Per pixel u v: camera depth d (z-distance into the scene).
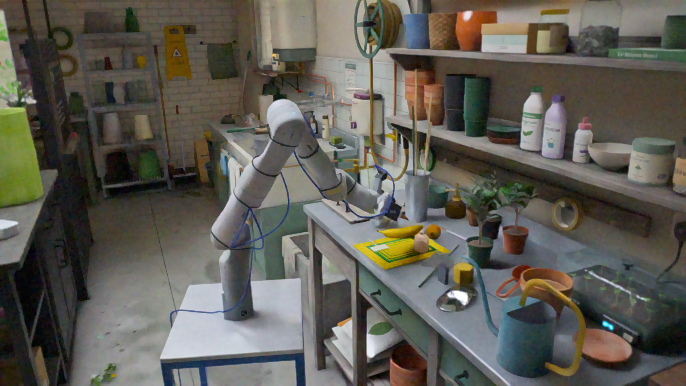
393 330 2.172
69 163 3.373
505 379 1.104
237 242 1.515
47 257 2.318
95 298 3.226
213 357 1.428
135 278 3.485
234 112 5.936
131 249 3.962
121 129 5.236
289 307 1.666
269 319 1.598
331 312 2.536
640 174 1.237
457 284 1.523
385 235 1.860
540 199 1.797
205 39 5.585
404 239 1.849
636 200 1.448
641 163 1.230
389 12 2.308
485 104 1.785
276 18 3.482
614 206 1.476
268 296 1.739
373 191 1.642
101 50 5.204
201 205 4.953
